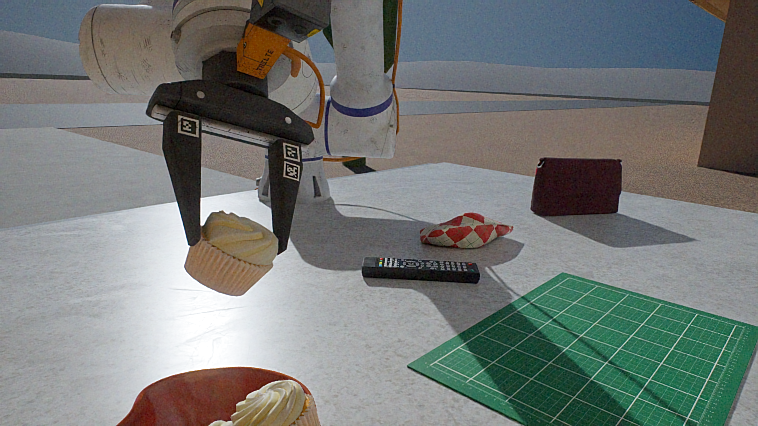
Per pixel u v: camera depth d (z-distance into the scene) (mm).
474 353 645
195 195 356
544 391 571
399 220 1247
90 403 522
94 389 545
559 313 768
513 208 1415
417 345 663
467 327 718
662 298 846
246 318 717
